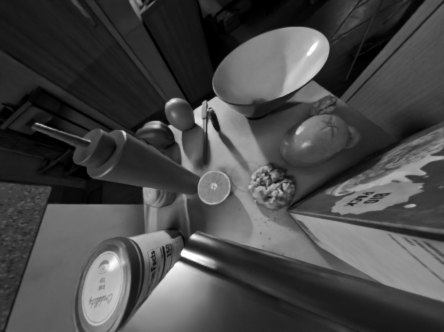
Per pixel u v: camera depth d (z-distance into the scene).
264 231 0.167
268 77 0.215
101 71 0.965
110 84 1.056
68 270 0.145
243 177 0.205
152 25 0.853
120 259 0.108
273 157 0.198
